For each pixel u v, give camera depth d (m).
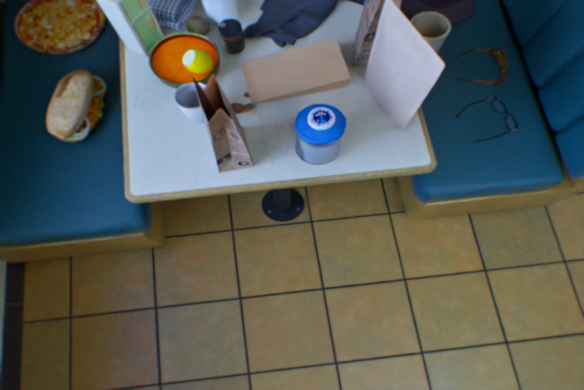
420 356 1.612
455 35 1.513
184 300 1.673
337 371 1.597
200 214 1.782
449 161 1.363
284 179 1.035
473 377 1.590
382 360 1.608
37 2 1.542
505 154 1.371
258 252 1.733
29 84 1.446
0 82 1.456
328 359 1.608
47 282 1.694
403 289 1.689
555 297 1.681
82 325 1.644
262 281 1.697
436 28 1.403
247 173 1.040
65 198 1.321
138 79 1.120
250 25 1.166
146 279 1.698
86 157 1.364
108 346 1.620
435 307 1.668
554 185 1.386
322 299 1.676
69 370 1.595
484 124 1.404
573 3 1.241
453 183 1.340
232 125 0.823
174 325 1.644
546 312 1.663
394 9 0.839
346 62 1.138
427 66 0.837
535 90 1.582
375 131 1.076
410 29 0.826
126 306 1.666
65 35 1.499
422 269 1.714
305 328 1.643
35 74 1.458
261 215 1.781
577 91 1.266
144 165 1.045
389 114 1.064
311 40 1.160
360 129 1.077
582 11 1.213
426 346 1.623
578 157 1.293
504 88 1.447
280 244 1.743
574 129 1.294
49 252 1.504
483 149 1.377
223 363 1.603
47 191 1.328
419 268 1.715
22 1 1.553
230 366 1.600
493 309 1.666
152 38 1.116
